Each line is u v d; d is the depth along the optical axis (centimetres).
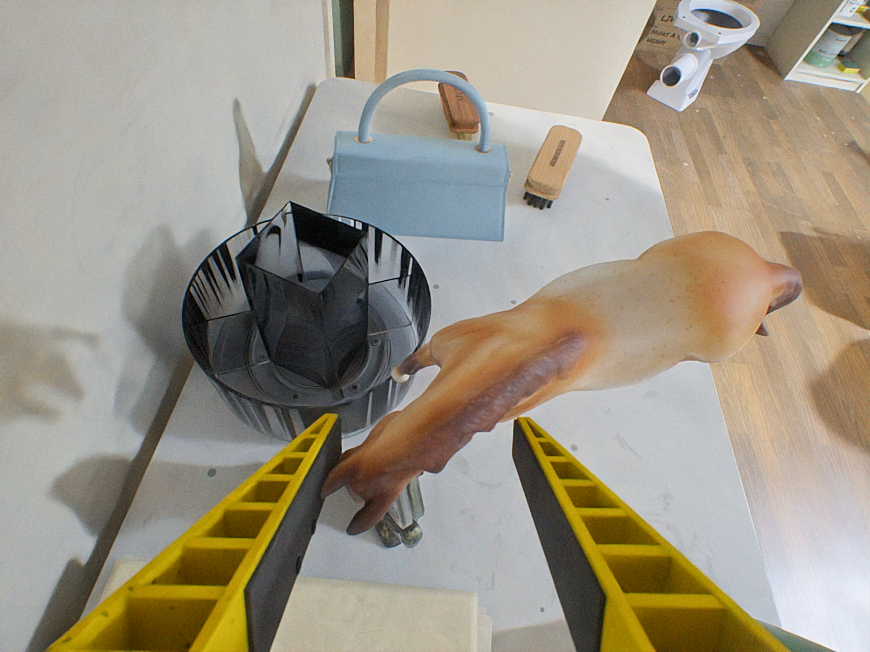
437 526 43.9
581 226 69.6
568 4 156.5
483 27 164.1
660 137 221.7
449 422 12.3
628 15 157.9
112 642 6.7
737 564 45.0
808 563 118.8
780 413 143.0
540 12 159.0
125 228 38.4
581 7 156.9
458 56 172.9
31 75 27.6
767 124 240.0
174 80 42.1
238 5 52.2
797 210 201.8
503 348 14.8
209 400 48.2
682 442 51.6
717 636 7.0
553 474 10.9
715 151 220.4
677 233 184.4
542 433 13.3
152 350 45.2
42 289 30.8
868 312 171.8
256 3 56.7
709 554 45.3
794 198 206.5
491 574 42.1
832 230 196.8
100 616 6.5
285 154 76.1
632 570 8.1
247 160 61.1
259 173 66.0
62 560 36.8
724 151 221.3
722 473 50.1
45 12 27.9
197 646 6.0
